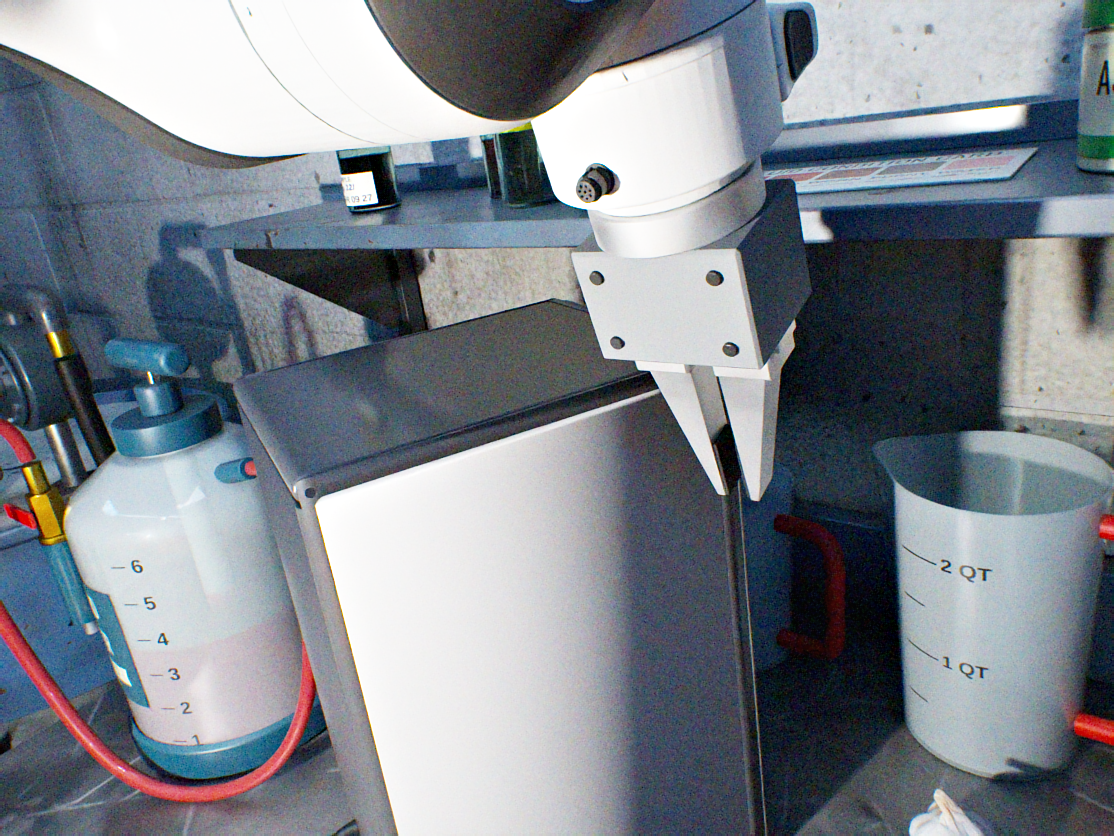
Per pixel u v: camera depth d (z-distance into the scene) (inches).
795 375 31.17
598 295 13.59
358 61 7.52
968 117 23.60
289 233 30.46
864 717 26.98
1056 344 25.49
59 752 31.06
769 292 12.66
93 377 70.99
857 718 26.98
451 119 8.04
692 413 15.23
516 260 37.41
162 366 26.16
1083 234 15.61
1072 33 22.75
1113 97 16.25
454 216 26.77
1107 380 25.02
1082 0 22.42
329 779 27.72
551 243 23.19
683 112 10.63
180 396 28.15
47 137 60.59
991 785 23.99
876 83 26.00
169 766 28.54
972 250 25.99
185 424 27.21
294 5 7.40
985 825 21.21
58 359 36.55
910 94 25.53
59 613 39.19
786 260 13.04
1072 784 23.73
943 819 21.18
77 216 62.22
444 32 7.16
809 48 13.31
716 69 10.51
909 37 25.04
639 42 10.16
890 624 30.91
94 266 63.43
